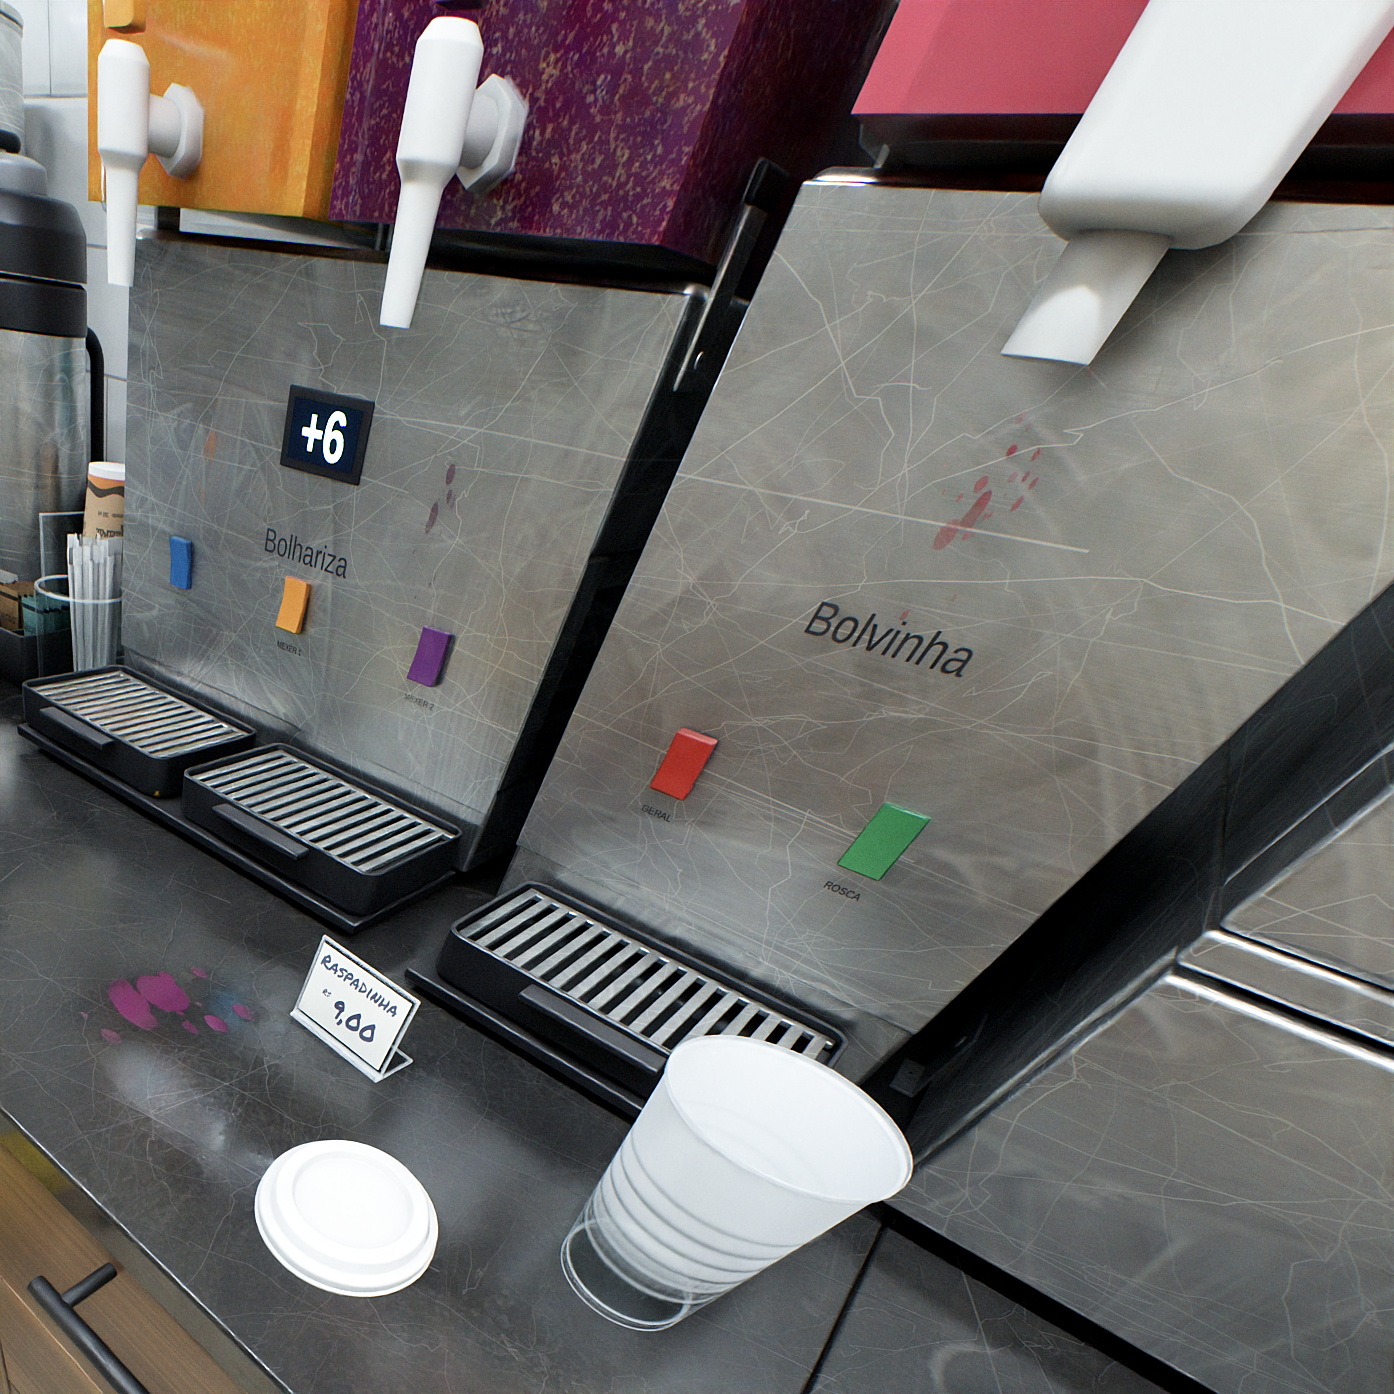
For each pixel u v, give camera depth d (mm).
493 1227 353
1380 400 233
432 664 486
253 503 528
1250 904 251
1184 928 279
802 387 314
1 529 823
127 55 371
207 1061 409
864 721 347
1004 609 303
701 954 443
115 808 597
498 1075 427
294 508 509
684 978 432
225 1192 350
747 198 325
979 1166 332
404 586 482
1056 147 258
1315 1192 267
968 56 237
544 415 393
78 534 853
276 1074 408
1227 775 386
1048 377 272
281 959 481
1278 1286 284
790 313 307
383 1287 318
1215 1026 266
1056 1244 326
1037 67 230
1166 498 266
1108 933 355
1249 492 255
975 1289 358
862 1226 377
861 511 318
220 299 480
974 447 290
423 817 540
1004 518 293
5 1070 389
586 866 463
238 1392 371
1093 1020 297
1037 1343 340
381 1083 412
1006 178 262
